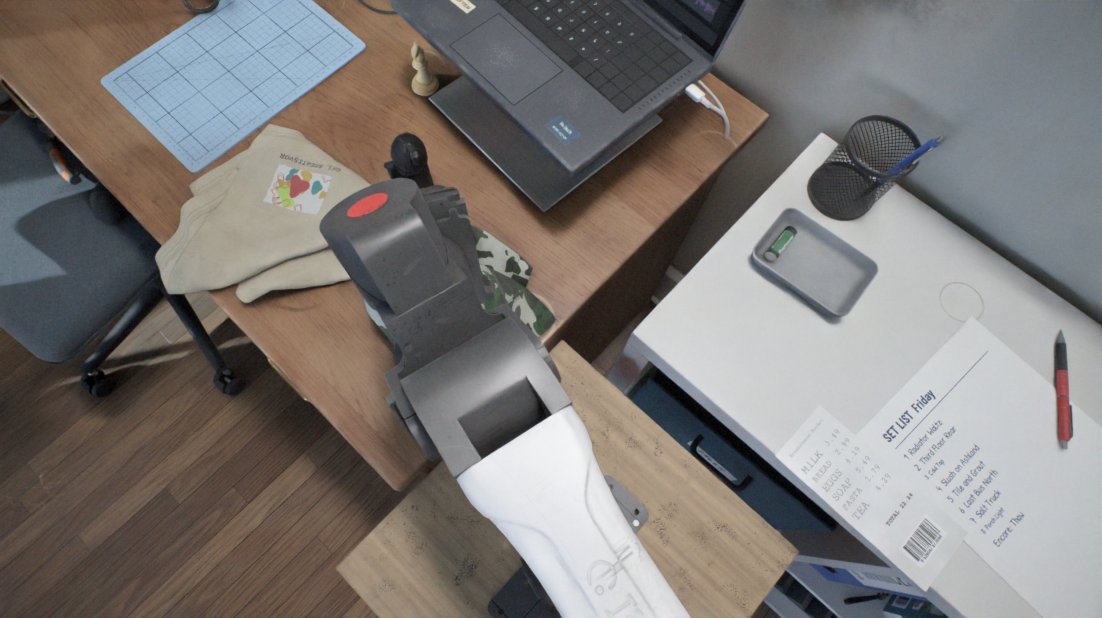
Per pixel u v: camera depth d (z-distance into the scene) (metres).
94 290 0.978
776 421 0.619
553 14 0.653
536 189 0.731
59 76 0.785
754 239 0.691
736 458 0.813
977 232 0.712
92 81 0.783
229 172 0.736
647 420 0.684
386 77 0.793
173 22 0.819
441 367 0.282
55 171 1.052
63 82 0.782
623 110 0.612
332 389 0.648
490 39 0.641
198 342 1.325
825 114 0.745
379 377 0.654
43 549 1.275
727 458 0.841
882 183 0.623
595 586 0.240
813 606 1.207
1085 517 0.590
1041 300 0.670
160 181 0.733
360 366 0.657
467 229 0.409
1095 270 0.642
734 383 0.632
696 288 0.668
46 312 0.962
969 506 0.592
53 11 0.822
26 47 0.800
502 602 0.608
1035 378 0.638
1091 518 0.590
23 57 0.795
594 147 0.596
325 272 0.677
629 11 0.657
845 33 0.650
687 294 0.666
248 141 0.755
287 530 1.295
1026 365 0.643
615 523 0.252
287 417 1.379
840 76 0.692
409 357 0.306
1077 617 0.559
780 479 0.891
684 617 0.239
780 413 0.622
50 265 0.991
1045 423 0.621
